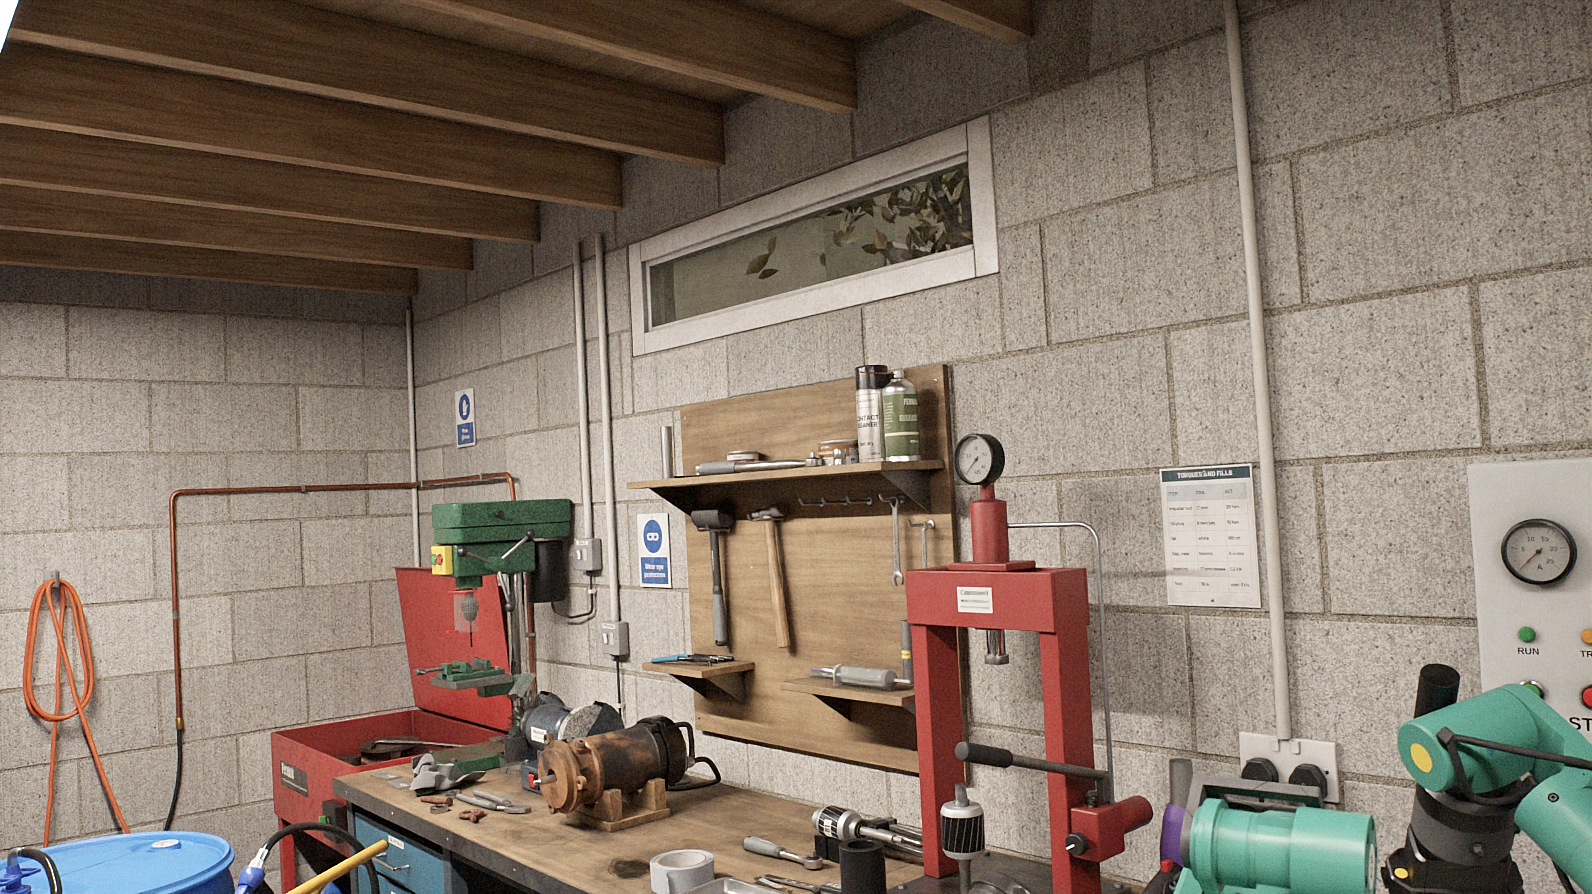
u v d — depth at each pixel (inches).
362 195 115.01
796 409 94.73
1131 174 71.51
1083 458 74.49
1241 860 29.05
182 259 134.46
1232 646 66.63
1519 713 37.78
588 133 93.13
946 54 82.99
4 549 122.48
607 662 118.68
